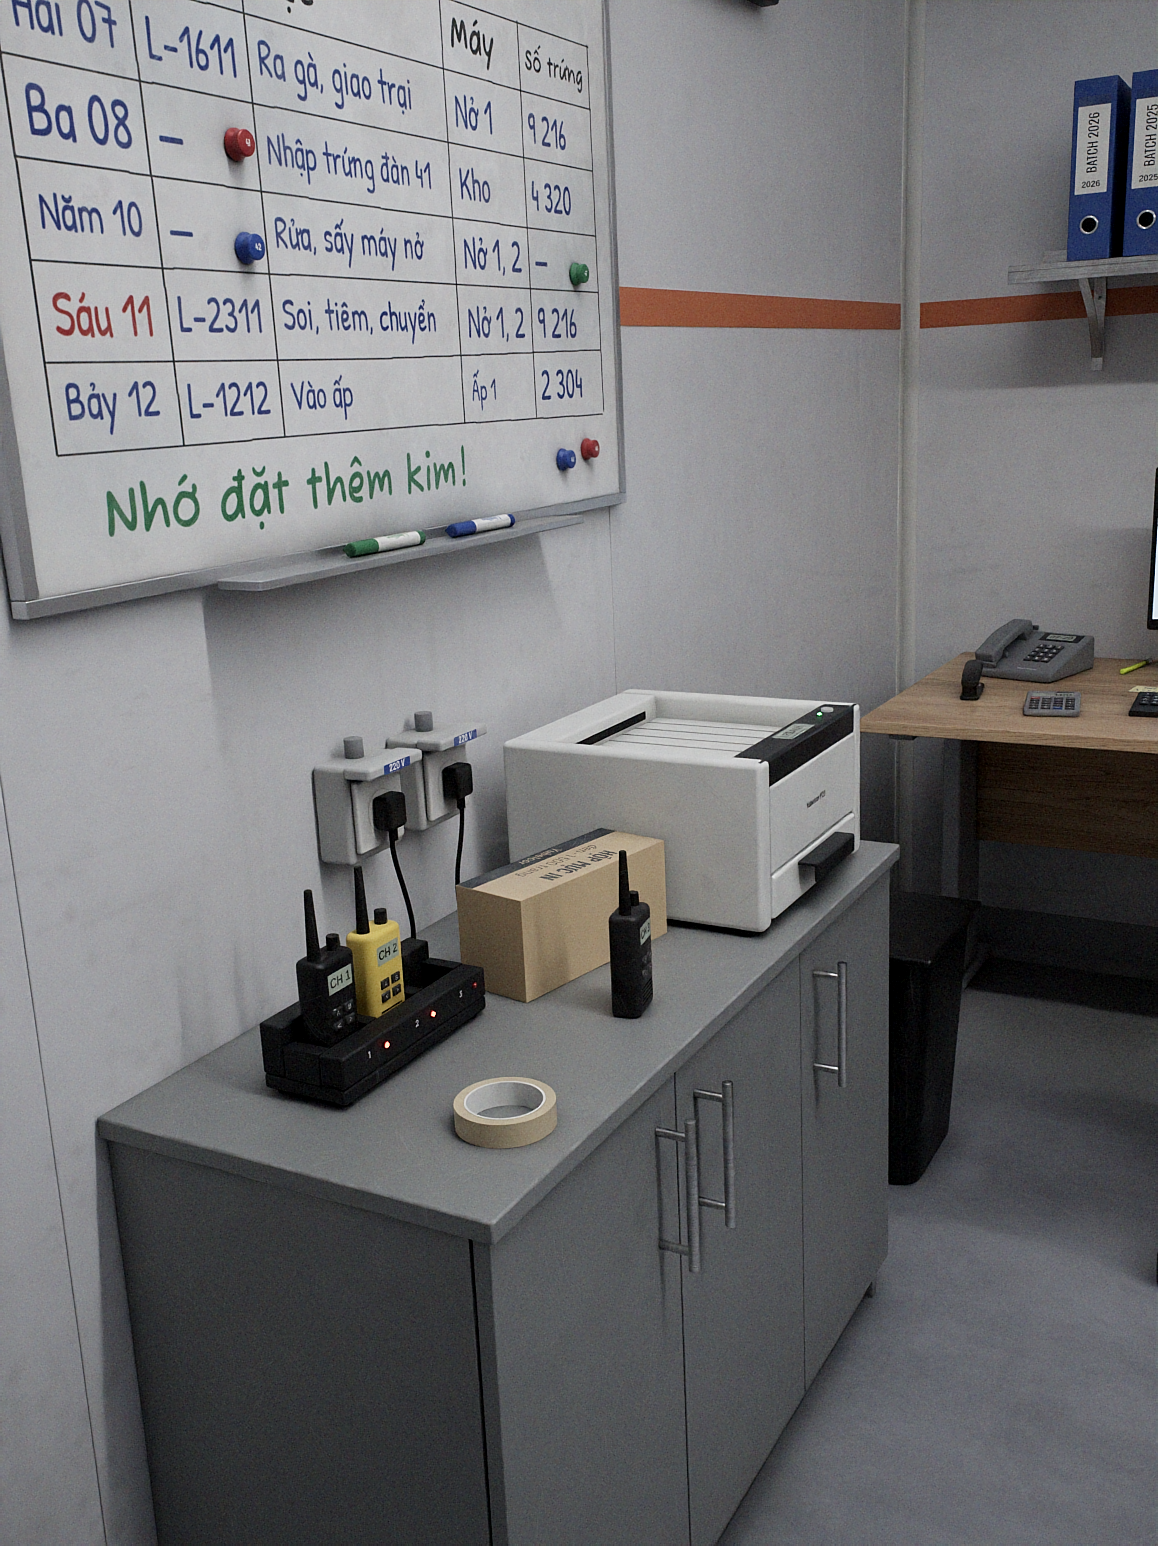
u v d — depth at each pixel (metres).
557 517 2.015
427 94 1.744
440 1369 1.312
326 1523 1.436
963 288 3.322
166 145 1.401
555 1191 1.345
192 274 1.442
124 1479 1.527
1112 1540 1.842
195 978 1.552
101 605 1.371
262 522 1.556
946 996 2.640
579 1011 1.631
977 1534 1.858
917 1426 2.047
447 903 1.954
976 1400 2.093
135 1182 1.455
